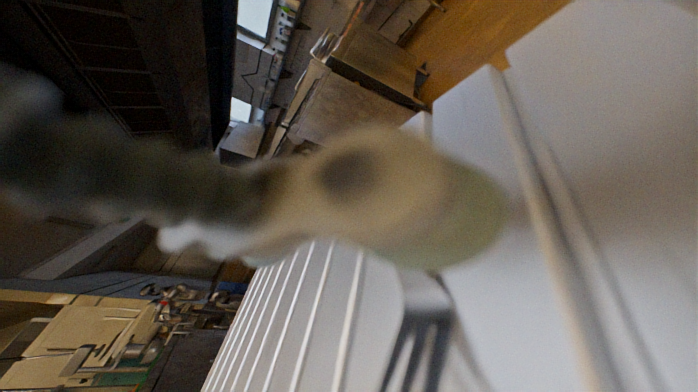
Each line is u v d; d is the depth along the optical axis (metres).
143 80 1.774
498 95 0.104
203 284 5.083
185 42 1.703
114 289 3.276
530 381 0.050
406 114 1.712
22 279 3.058
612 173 0.056
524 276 0.061
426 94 2.030
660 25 0.062
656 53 0.060
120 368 1.328
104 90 1.747
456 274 0.078
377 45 1.874
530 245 0.063
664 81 0.056
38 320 2.842
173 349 1.272
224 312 2.269
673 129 0.050
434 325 0.073
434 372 0.058
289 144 1.147
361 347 0.099
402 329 0.080
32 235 2.976
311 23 3.603
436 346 0.065
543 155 0.084
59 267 3.409
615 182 0.054
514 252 0.066
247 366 0.209
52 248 3.454
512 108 0.103
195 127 2.729
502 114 0.096
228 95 3.784
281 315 0.199
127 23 1.350
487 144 0.094
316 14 3.464
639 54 0.063
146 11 1.320
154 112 2.163
